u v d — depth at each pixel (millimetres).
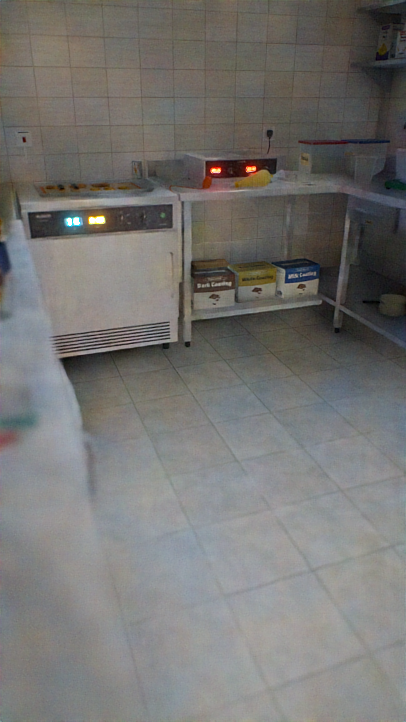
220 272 3231
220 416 2514
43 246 2629
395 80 3513
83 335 2936
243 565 1711
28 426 802
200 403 2621
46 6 2837
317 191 3033
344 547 1780
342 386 2778
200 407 2587
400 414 2531
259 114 3445
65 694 441
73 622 502
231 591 1620
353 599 1595
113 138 3214
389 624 1520
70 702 435
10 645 481
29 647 479
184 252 2952
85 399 2655
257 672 1392
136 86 3139
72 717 425
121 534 1832
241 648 1453
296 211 3817
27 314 1218
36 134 3070
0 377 942
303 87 3467
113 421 2474
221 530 1849
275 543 1795
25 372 960
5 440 747
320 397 2675
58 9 2859
